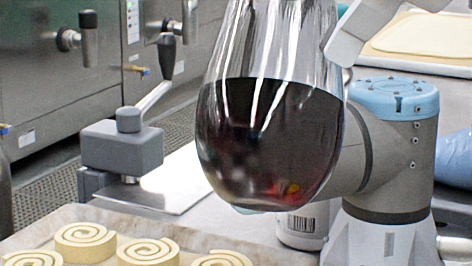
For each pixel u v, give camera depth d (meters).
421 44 1.813
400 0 0.464
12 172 3.575
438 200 1.050
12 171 3.585
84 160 1.152
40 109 3.347
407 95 0.825
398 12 6.781
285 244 0.996
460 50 1.764
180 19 4.169
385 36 1.883
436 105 0.836
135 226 1.017
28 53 3.238
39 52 3.292
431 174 0.858
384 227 0.853
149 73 4.002
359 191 0.837
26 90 3.259
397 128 0.821
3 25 3.098
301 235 0.971
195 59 4.361
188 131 4.078
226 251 0.917
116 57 3.744
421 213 0.860
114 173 1.160
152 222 1.013
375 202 0.849
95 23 3.322
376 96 0.823
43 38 3.301
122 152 1.119
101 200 1.113
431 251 0.870
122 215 1.031
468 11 2.246
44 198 3.343
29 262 0.894
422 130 0.828
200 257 0.954
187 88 4.531
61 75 3.430
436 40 1.848
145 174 1.125
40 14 3.265
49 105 3.391
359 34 0.475
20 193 3.395
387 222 0.852
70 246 0.929
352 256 0.866
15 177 3.523
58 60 3.399
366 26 0.471
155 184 1.154
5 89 3.156
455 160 1.107
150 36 3.957
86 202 1.166
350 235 0.870
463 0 2.448
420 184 0.847
